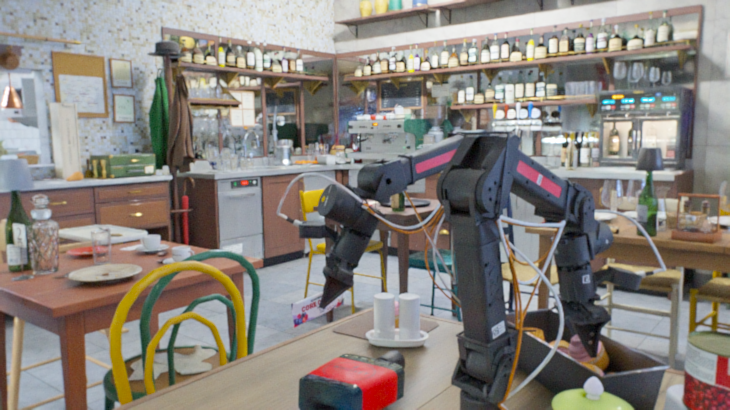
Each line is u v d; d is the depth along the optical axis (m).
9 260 1.933
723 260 2.272
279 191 5.278
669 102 4.253
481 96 5.393
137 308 1.763
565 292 0.973
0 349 2.000
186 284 1.834
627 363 0.954
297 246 5.498
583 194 0.940
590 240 0.966
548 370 0.984
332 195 1.007
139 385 1.739
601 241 0.986
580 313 0.943
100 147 4.579
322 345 1.220
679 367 2.959
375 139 5.974
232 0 5.477
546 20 5.088
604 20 4.681
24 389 2.801
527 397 0.972
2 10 3.998
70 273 1.803
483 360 0.837
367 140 6.042
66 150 4.231
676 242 2.321
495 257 0.813
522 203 4.740
